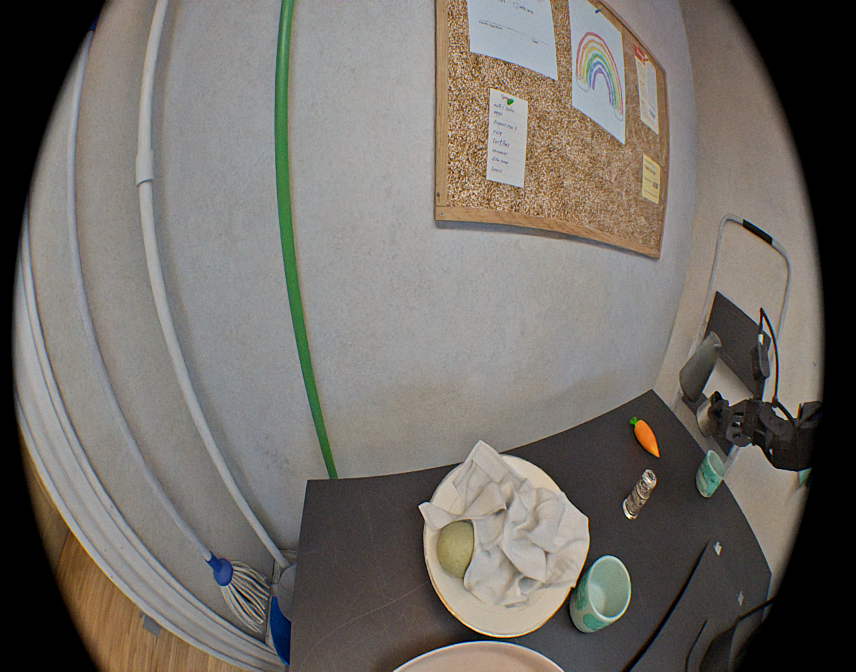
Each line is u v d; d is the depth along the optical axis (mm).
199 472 446
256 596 458
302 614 233
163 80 168
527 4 259
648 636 123
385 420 598
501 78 334
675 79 280
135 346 258
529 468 374
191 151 275
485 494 313
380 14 268
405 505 394
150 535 207
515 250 486
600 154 405
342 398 554
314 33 260
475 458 395
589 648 164
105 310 164
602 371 698
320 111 327
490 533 265
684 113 335
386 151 378
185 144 263
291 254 356
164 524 262
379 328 504
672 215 507
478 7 267
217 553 431
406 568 309
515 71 328
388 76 323
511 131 377
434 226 444
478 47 305
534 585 240
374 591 278
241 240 379
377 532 353
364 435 607
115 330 196
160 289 291
